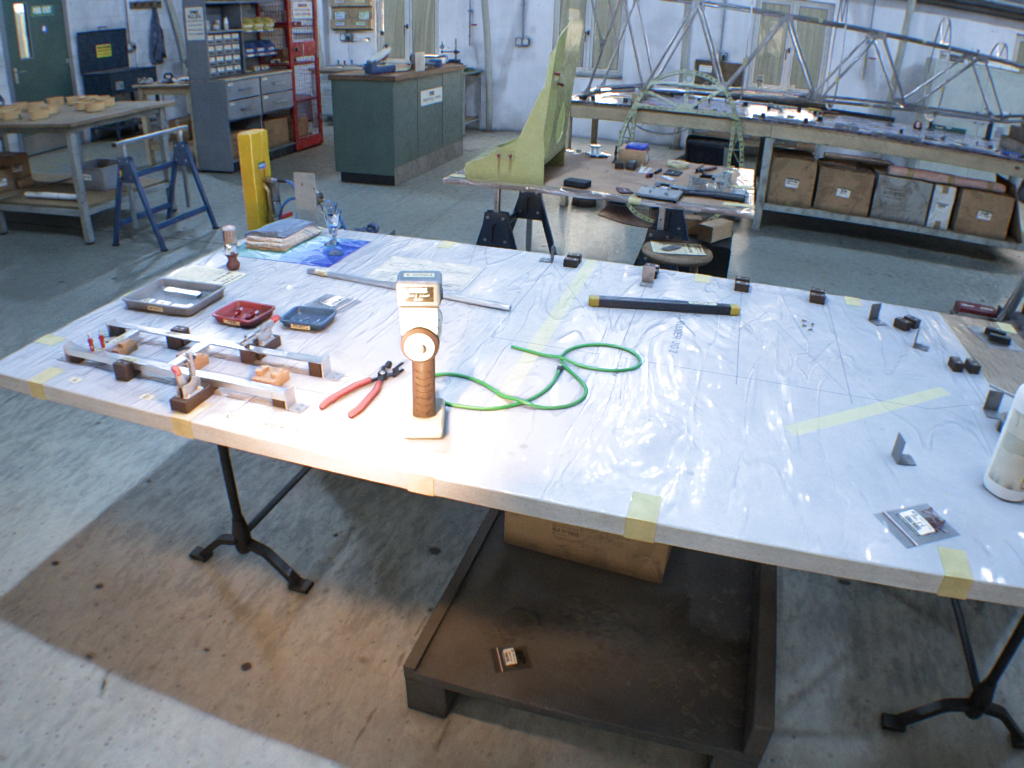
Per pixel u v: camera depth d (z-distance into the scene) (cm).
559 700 148.8
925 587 100.8
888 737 154.0
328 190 604.6
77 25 790.2
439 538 216.5
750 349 167.4
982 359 168.4
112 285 395.8
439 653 159.3
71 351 147.9
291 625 182.2
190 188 610.4
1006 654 138.2
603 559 184.8
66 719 148.7
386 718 158.7
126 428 262.2
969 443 132.4
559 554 189.4
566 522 114.5
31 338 329.9
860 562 102.2
